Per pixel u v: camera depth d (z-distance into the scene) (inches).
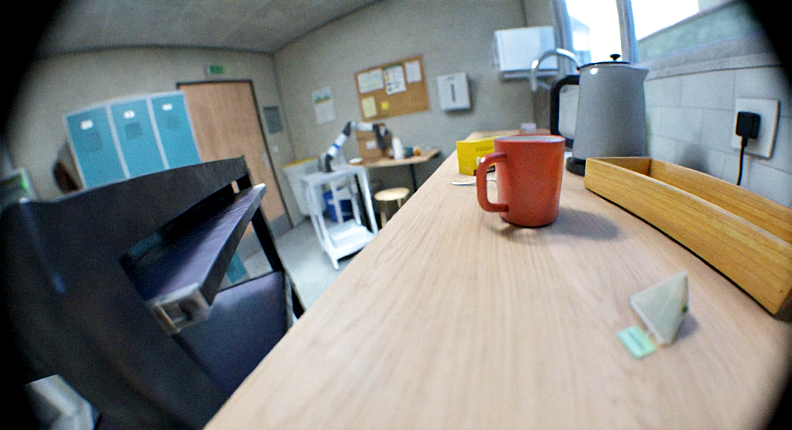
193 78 62.86
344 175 67.98
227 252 8.08
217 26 54.49
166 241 10.45
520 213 9.26
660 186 6.43
